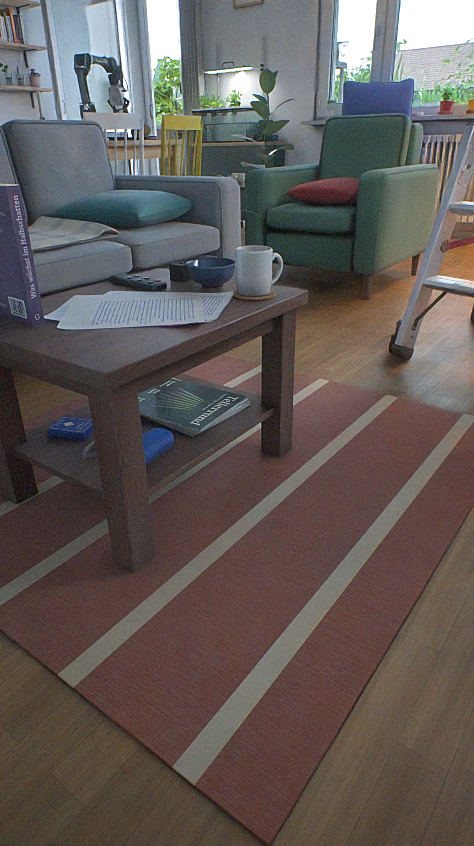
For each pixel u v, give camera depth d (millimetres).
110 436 924
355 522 1174
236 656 876
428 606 967
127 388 907
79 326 1051
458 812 672
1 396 1151
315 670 849
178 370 1031
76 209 2156
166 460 1147
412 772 715
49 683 845
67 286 1757
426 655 876
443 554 1080
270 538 1133
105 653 886
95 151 2411
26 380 1936
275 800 684
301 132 4830
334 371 1950
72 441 1229
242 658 872
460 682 831
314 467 1374
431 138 4124
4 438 1184
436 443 1468
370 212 2552
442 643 896
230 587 1011
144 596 996
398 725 773
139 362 885
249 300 1192
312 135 4782
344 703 799
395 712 790
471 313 2388
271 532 1150
